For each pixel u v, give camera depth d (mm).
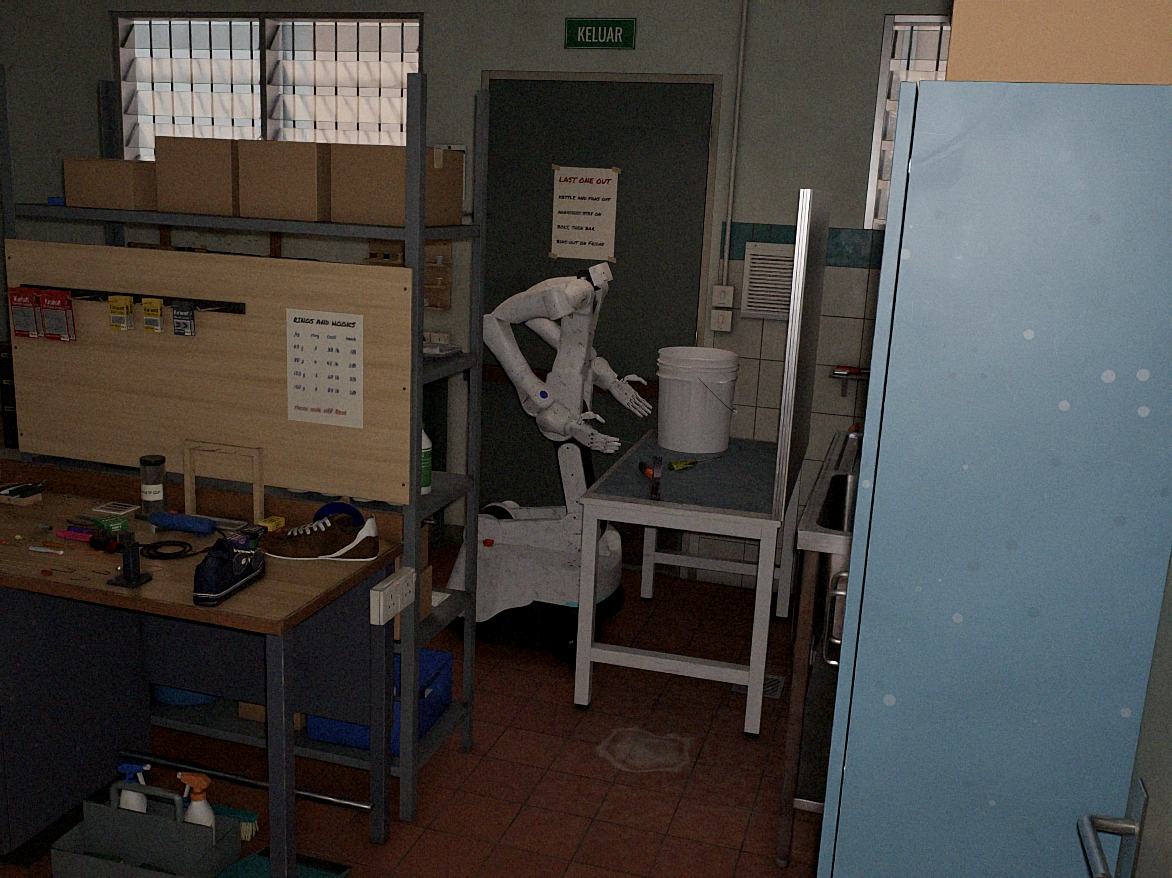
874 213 4368
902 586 1329
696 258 4550
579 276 3807
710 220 4503
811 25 4238
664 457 3982
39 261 2891
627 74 4482
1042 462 1253
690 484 3635
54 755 2690
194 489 2803
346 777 3125
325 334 2688
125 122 5249
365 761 2932
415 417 2680
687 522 3366
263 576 2416
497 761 3251
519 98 4632
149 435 2900
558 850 2831
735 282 4519
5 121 2853
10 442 5053
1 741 2523
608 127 4548
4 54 5321
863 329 4410
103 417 2932
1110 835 1316
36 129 5354
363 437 2715
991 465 1270
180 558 2502
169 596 2279
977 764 1346
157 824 2637
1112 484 1237
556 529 3976
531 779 3162
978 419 1264
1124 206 1177
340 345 2682
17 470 2977
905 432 1291
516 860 2781
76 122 5280
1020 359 1238
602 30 4467
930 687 1343
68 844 2648
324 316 2679
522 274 4784
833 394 4495
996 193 1211
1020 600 1291
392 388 2665
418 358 2655
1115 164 1172
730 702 3697
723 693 3763
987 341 1245
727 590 4732
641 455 3996
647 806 3052
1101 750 1299
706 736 3462
